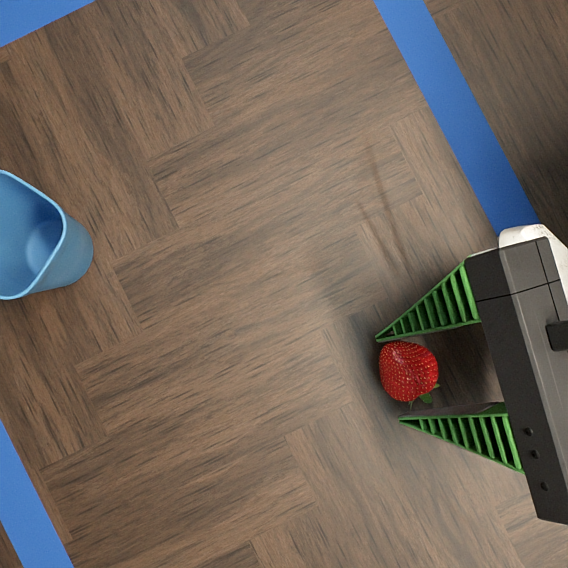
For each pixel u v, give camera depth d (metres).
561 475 0.281
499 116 0.474
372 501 0.464
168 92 0.475
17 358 0.468
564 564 0.463
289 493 0.465
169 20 0.477
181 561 0.463
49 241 0.468
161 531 0.464
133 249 0.471
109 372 0.468
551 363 0.285
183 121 0.474
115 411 0.467
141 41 0.476
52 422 0.467
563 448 0.280
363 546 0.463
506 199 0.471
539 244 0.292
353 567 0.463
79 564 0.463
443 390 0.467
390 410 0.467
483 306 0.300
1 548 0.464
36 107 0.475
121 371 0.468
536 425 0.288
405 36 0.476
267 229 0.471
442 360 0.468
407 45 0.475
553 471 0.285
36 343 0.469
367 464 0.465
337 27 0.476
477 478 0.465
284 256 0.471
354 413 0.467
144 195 0.472
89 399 0.467
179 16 0.477
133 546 0.464
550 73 0.475
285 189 0.472
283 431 0.466
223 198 0.472
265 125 0.474
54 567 0.463
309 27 0.476
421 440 0.466
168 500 0.465
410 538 0.463
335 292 0.470
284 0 0.477
